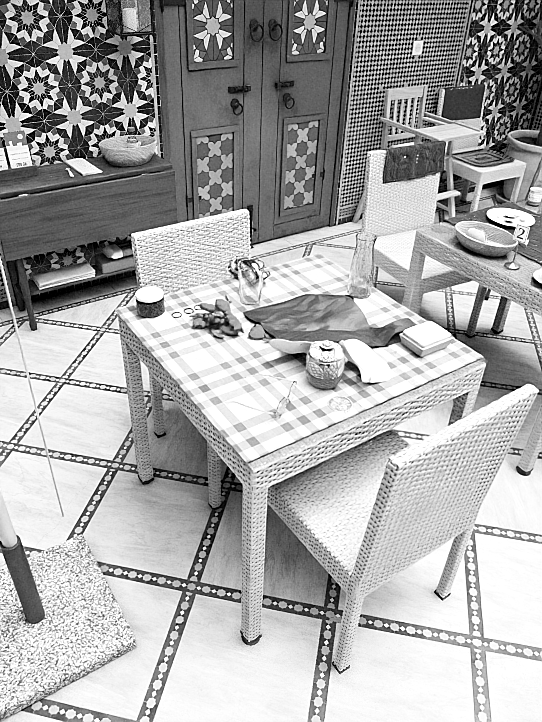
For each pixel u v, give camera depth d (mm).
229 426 1457
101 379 2818
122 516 2171
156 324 1816
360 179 4292
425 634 1840
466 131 3830
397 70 3981
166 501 2235
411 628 1855
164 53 3084
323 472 1768
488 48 4342
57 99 2909
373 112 4049
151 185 3040
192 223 2135
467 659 1778
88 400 2691
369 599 1933
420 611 1903
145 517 2171
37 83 2824
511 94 4734
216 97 3376
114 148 2938
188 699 1659
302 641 1810
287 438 1429
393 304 1963
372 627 1854
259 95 3519
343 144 4045
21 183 2789
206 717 1622
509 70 4582
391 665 1757
